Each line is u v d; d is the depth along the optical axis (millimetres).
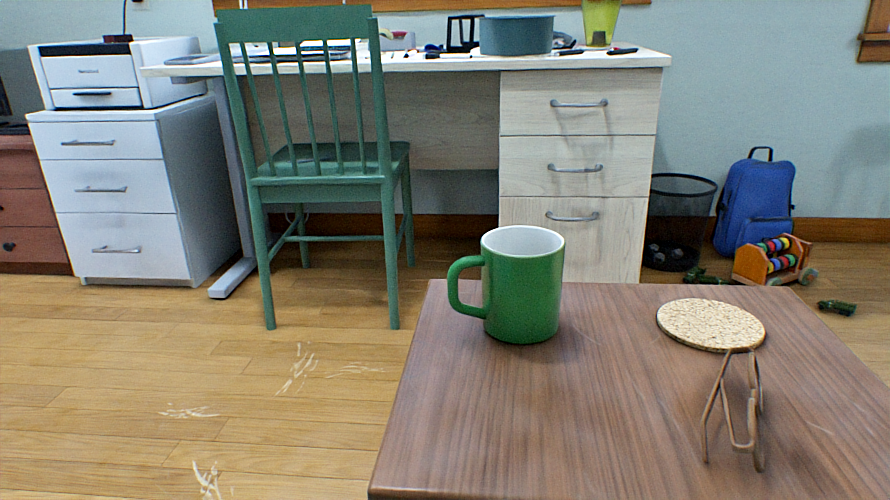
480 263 549
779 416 453
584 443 432
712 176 2143
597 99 1483
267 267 1644
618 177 1556
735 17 1928
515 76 1482
